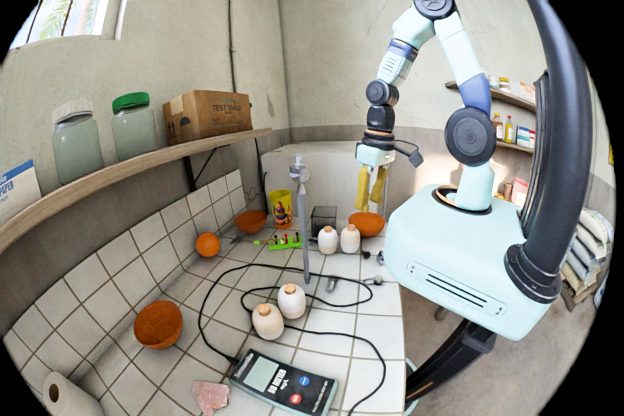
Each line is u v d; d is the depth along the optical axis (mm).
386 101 282
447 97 883
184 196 503
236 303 391
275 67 1019
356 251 529
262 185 809
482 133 160
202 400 174
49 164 142
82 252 217
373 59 959
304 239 384
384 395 175
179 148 272
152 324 292
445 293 150
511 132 657
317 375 211
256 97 854
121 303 284
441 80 852
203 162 577
